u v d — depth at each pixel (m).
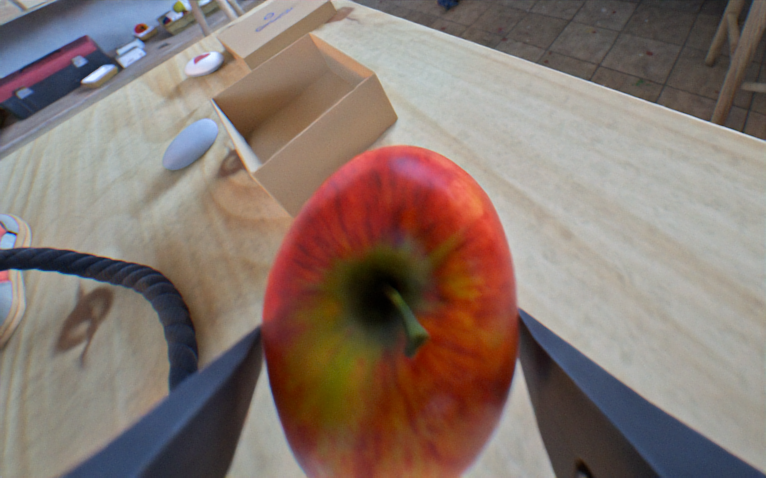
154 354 0.167
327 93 0.289
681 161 0.170
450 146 0.215
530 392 0.083
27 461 0.147
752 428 0.104
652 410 0.061
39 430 0.155
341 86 0.292
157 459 0.054
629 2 1.498
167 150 0.266
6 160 0.352
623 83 1.170
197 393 0.066
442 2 1.891
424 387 0.064
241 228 0.210
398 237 0.079
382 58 0.311
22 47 1.912
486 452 0.115
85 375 0.168
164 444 0.055
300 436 0.065
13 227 0.248
